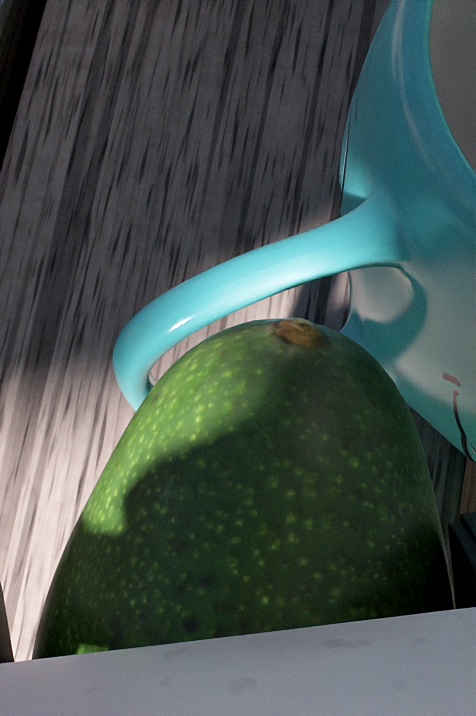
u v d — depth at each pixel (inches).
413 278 11.42
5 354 14.91
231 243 15.23
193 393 9.97
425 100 10.83
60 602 10.03
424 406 12.59
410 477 9.99
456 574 10.13
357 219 11.33
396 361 12.57
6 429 14.64
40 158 15.67
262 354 10.01
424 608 9.82
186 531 9.54
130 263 15.20
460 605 10.10
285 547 9.44
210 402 9.86
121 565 9.68
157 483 9.78
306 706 6.04
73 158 15.66
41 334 14.97
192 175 15.52
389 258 11.29
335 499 9.59
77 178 15.57
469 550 9.50
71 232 15.35
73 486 14.41
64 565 10.20
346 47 15.99
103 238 15.31
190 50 16.06
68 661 7.46
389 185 11.29
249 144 15.62
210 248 15.22
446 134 10.71
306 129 15.66
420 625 7.27
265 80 15.89
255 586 9.37
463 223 10.66
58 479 14.44
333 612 9.41
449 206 10.71
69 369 14.83
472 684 6.15
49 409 14.69
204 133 15.69
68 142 15.73
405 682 6.24
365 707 5.96
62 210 15.45
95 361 14.85
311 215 15.31
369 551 9.60
